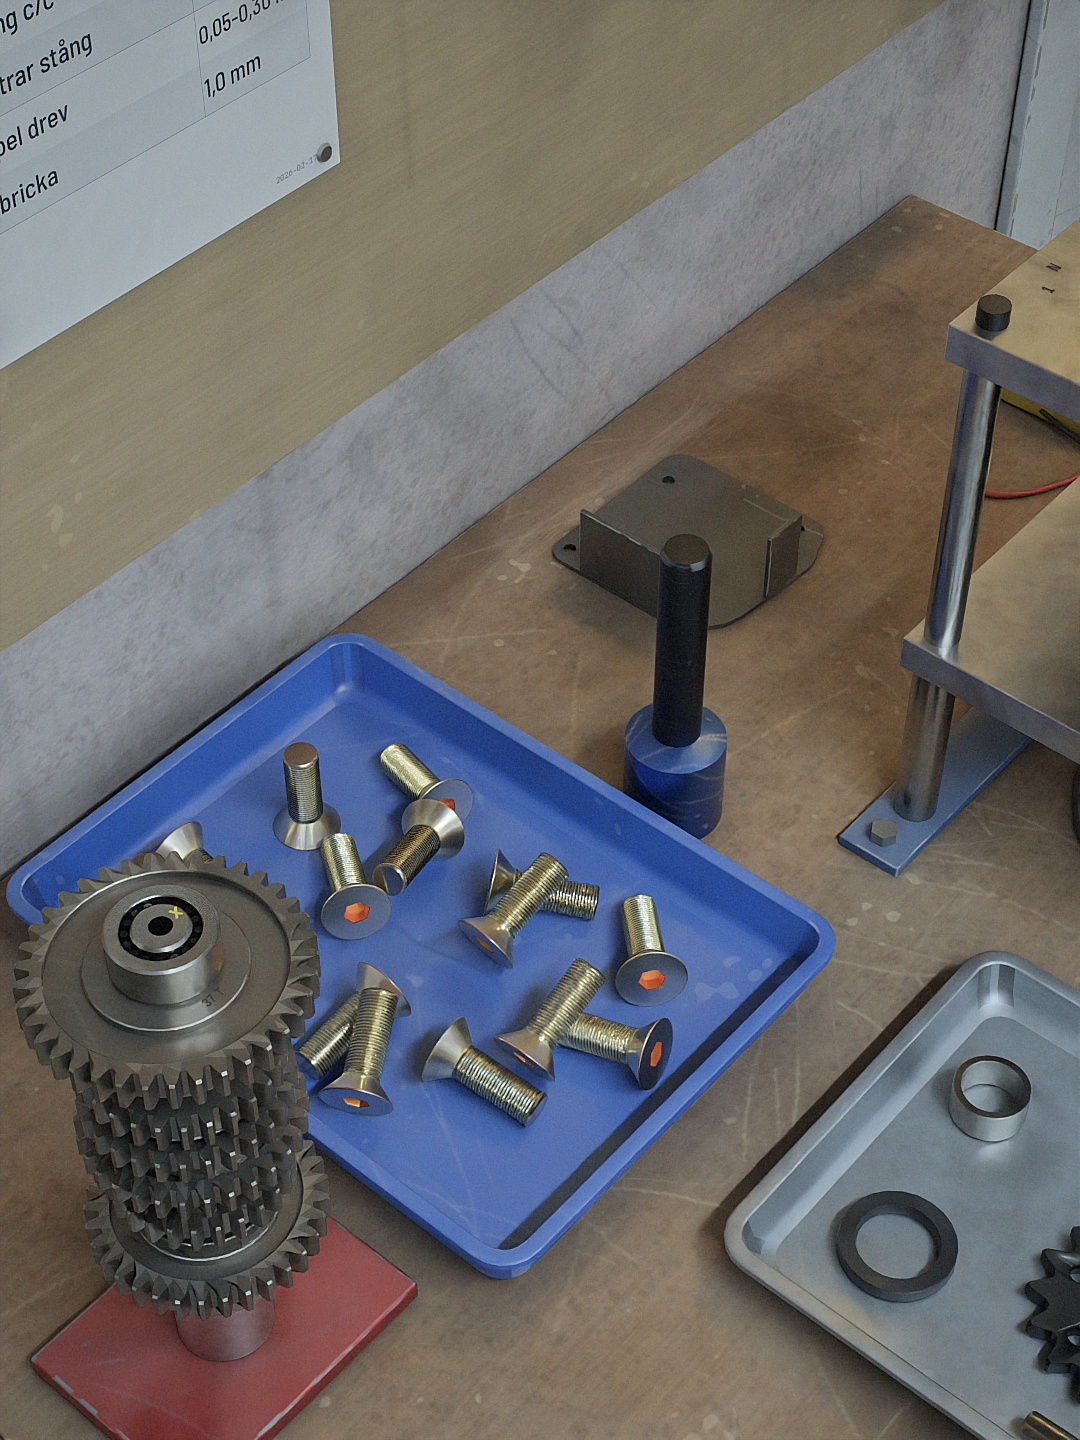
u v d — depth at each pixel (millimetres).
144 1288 858
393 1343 944
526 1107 1000
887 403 1348
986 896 1100
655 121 1202
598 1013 1051
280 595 1176
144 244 957
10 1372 935
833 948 1042
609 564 1228
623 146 1191
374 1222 981
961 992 1038
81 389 971
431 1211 950
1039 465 1311
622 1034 1016
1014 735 1162
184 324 1001
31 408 954
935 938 1083
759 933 1075
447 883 1102
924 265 1438
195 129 949
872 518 1281
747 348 1383
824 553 1262
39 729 1080
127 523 1033
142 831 1116
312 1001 781
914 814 1120
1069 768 1155
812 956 1038
